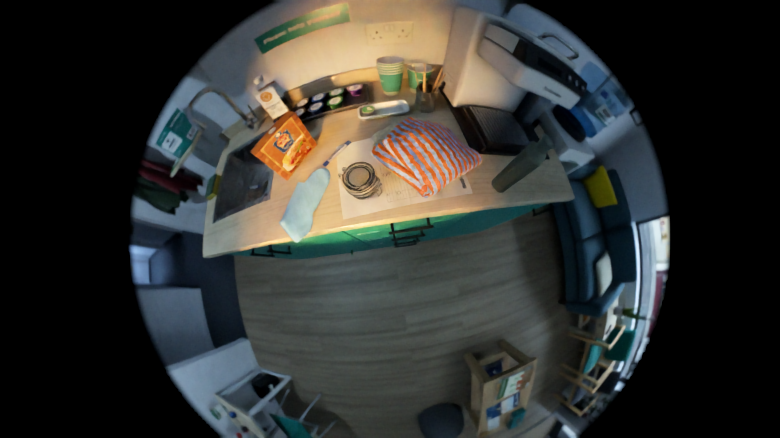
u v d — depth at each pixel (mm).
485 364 942
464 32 143
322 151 363
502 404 596
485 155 360
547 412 799
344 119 381
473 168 353
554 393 870
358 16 153
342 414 958
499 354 952
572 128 304
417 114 381
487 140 316
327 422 918
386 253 1227
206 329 999
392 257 1222
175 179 297
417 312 1156
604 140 509
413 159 287
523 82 141
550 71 95
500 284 1181
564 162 523
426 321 1144
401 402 1005
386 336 1125
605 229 777
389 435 899
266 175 515
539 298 1149
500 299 1161
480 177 349
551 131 372
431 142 288
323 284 1188
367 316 1151
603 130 415
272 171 356
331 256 1223
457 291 1179
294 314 1143
